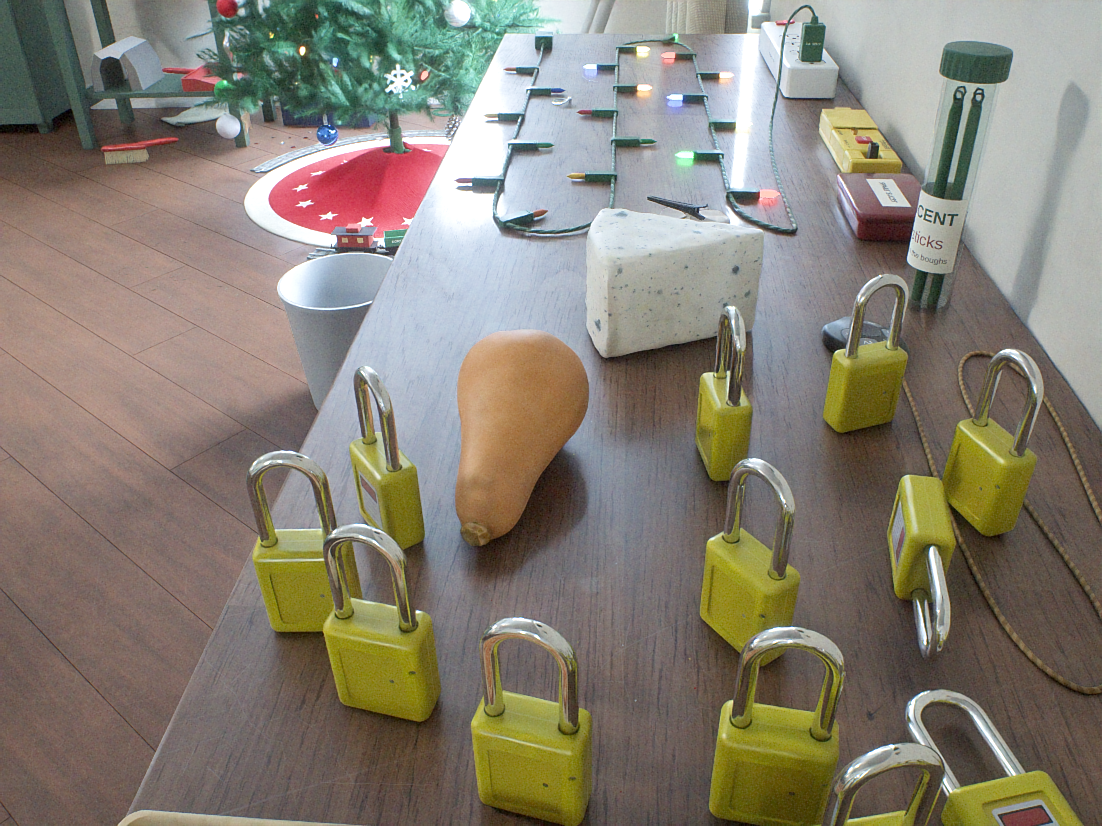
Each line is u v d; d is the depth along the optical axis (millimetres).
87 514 1697
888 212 699
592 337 580
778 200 784
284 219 2844
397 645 327
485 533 418
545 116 995
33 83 3562
